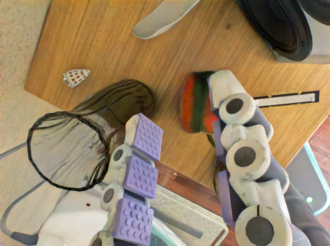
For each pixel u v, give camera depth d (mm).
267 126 97
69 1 333
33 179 642
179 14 285
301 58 244
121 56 349
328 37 187
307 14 190
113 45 345
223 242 1511
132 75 355
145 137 137
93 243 104
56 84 371
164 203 465
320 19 173
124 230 102
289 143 363
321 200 1096
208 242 483
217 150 88
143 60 347
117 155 131
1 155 339
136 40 340
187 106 299
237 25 321
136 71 353
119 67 354
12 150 359
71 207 378
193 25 327
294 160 1052
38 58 362
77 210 377
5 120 384
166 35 334
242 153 78
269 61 331
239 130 88
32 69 368
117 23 336
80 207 385
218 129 93
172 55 341
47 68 365
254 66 335
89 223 386
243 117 87
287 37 254
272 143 365
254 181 76
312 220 741
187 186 1416
